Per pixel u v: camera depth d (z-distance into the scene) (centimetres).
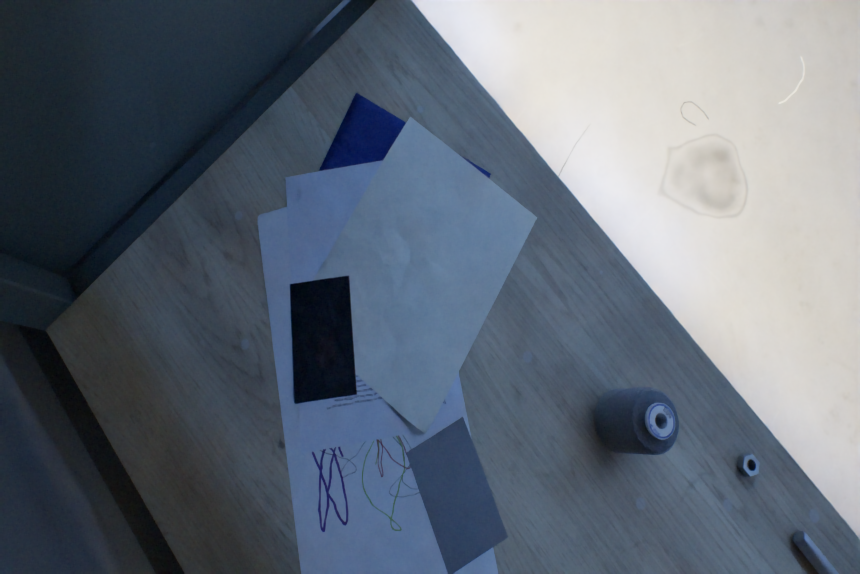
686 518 55.2
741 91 86.9
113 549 58.2
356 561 54.3
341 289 60.1
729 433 57.1
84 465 62.9
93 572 53.4
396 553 54.4
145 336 59.3
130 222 64.1
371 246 61.3
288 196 62.8
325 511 55.3
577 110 86.2
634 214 82.3
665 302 79.3
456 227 61.9
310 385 58.0
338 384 58.0
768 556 54.4
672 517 55.2
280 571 54.1
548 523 55.1
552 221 62.2
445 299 60.0
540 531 54.9
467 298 60.1
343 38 67.5
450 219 62.1
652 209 82.5
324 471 56.2
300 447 56.7
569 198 62.9
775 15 90.0
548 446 56.8
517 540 54.8
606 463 56.4
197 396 57.9
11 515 48.7
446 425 57.1
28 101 45.6
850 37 89.1
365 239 61.5
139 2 47.8
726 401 57.8
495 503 55.5
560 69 87.8
